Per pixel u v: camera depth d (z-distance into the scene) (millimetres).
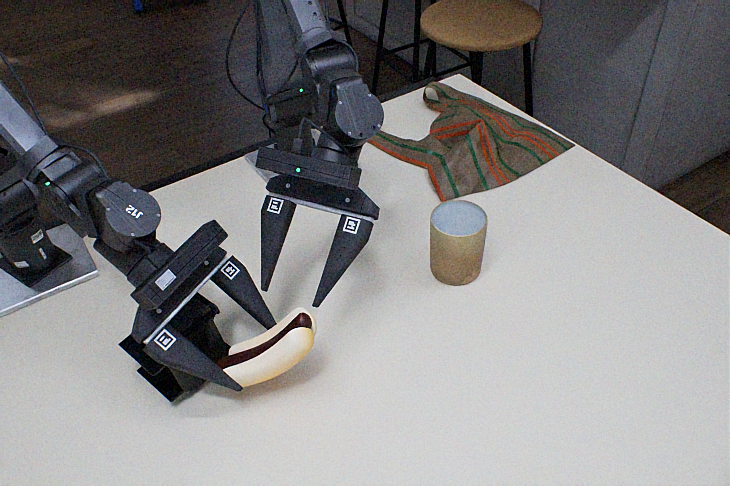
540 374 808
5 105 703
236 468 732
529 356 829
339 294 925
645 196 1057
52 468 742
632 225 1006
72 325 905
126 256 720
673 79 1829
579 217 1025
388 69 2910
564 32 2093
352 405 787
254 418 779
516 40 1639
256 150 1189
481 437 747
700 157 2233
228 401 799
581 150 1161
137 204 683
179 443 759
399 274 949
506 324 870
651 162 2046
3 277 967
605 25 1944
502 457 727
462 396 789
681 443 730
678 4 1706
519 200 1064
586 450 729
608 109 2069
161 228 1053
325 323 886
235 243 1017
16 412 801
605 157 2166
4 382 837
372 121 725
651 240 979
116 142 2562
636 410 764
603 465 714
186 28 3343
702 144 2185
